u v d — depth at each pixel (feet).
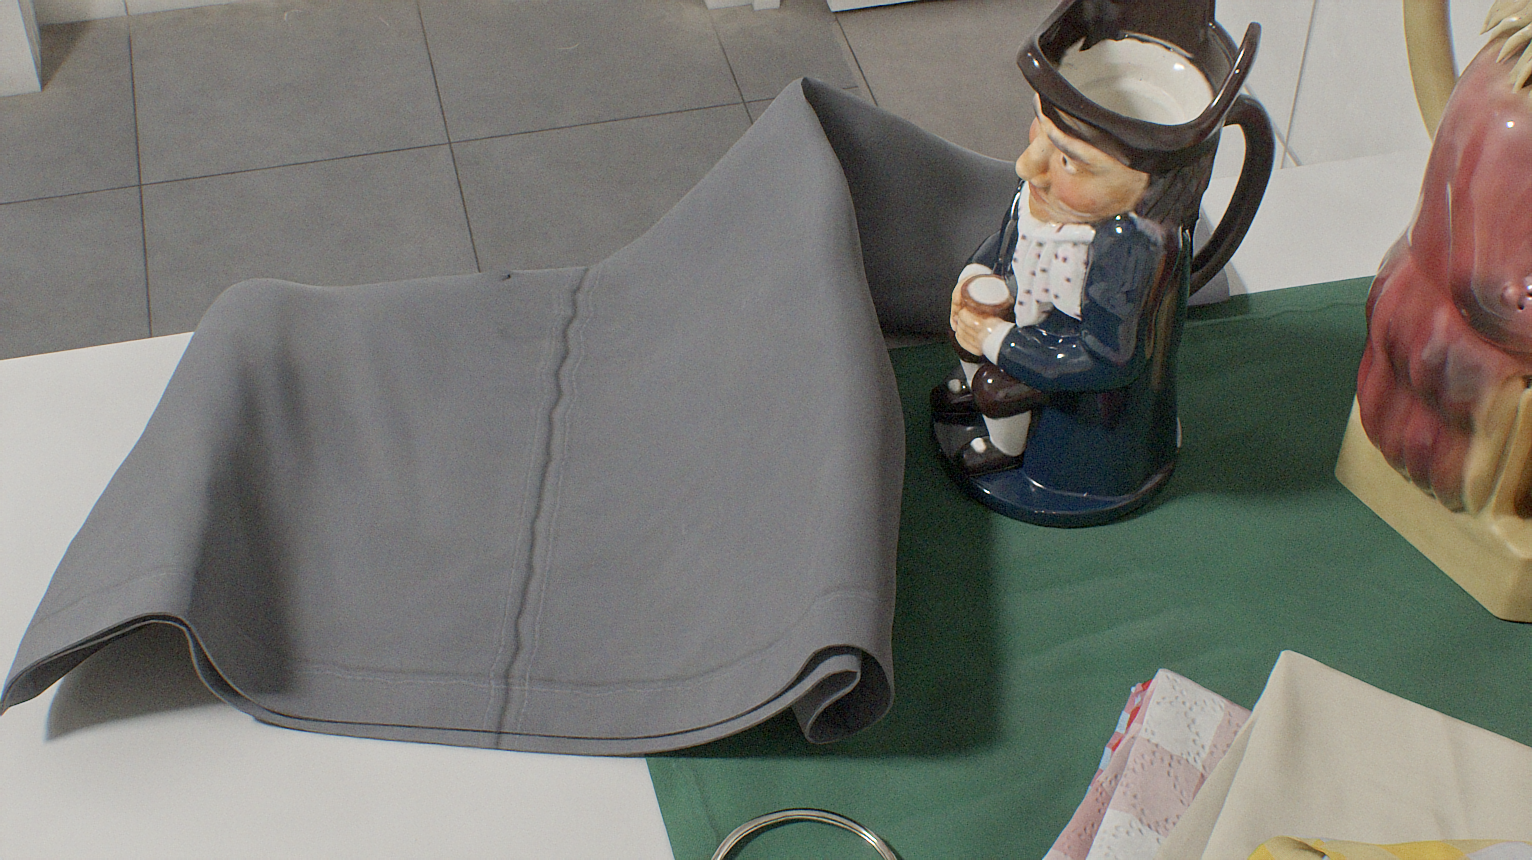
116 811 1.925
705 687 1.977
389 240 7.122
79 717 1.997
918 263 2.361
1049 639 2.059
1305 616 2.080
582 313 2.354
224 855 1.892
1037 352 2.046
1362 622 2.075
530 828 1.912
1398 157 2.580
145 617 1.916
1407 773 1.876
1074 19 1.976
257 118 7.579
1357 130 3.168
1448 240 1.906
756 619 1.990
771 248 2.235
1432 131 2.099
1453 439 1.989
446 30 7.953
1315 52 3.260
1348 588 2.105
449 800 1.932
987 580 2.110
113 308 6.886
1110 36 1.996
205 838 1.905
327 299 2.364
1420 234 1.960
